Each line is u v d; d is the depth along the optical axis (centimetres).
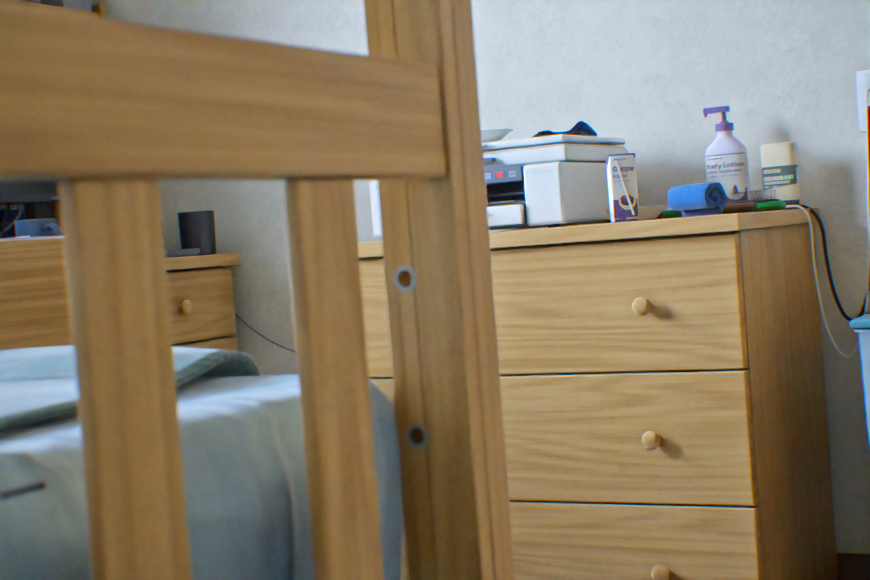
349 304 79.2
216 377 100.1
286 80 74.3
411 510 91.8
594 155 269.0
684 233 235.0
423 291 90.4
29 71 58.6
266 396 84.5
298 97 75.2
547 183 256.8
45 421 81.7
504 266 253.0
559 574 251.8
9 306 257.8
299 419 82.6
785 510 248.4
